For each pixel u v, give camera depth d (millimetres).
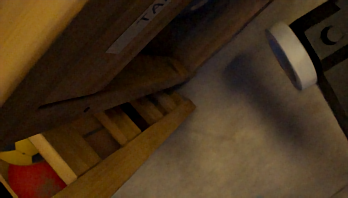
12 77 94
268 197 991
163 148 1039
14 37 91
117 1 102
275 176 977
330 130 924
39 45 90
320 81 832
